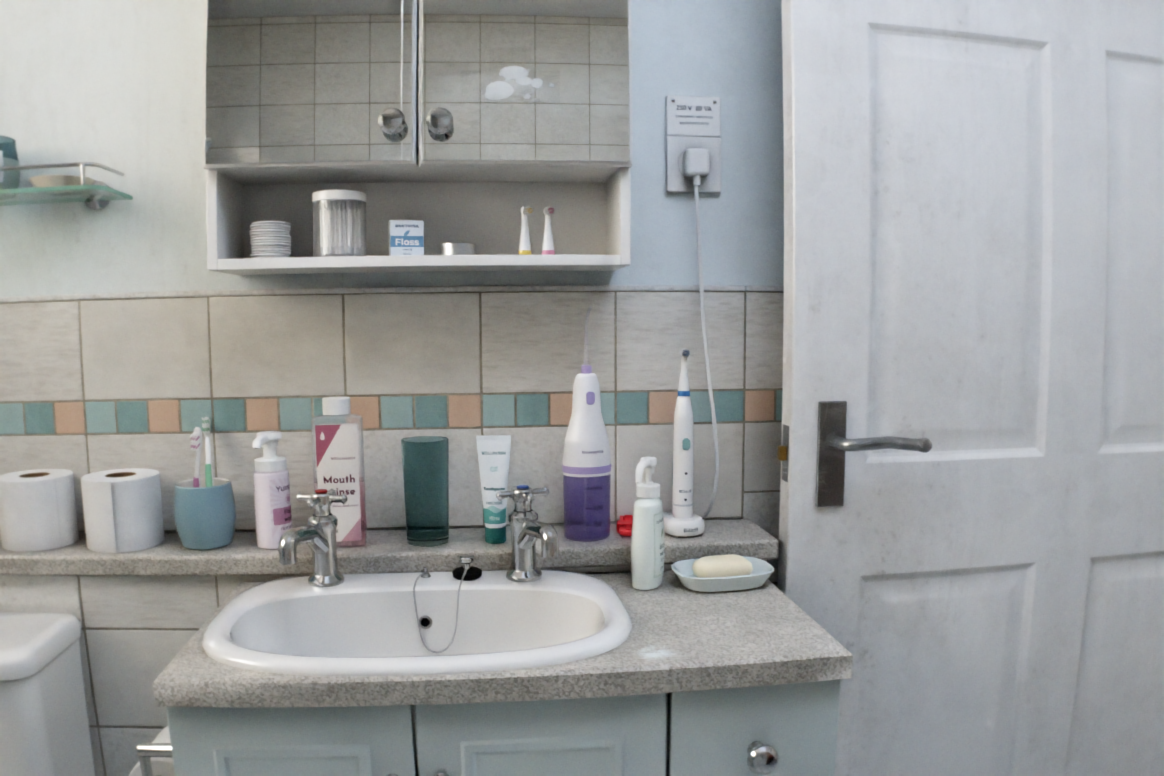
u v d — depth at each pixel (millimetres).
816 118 1135
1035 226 1193
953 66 1150
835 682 895
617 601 1025
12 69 1141
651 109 1257
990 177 1173
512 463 1281
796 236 1149
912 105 1149
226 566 1111
